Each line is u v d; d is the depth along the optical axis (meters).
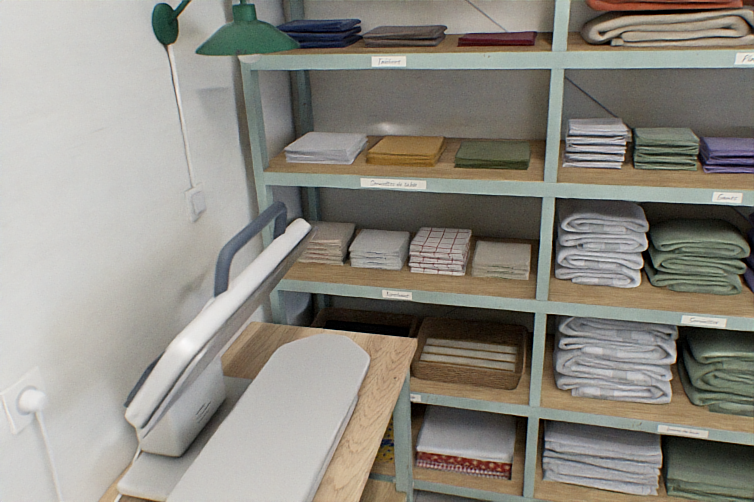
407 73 2.033
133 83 1.343
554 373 2.033
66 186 1.176
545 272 1.725
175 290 1.550
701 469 2.037
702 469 2.037
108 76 1.266
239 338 1.874
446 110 2.049
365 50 1.654
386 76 2.054
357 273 1.962
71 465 1.238
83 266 1.233
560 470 2.069
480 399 1.951
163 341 1.515
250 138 1.787
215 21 1.647
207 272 1.692
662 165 1.668
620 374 1.882
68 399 1.218
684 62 1.432
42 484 1.167
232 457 1.236
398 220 2.250
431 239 1.980
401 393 1.848
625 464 2.018
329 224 2.123
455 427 2.254
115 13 1.274
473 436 2.207
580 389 1.936
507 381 1.964
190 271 1.610
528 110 1.984
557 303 1.751
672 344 1.841
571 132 1.689
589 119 1.778
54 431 1.188
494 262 1.880
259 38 1.323
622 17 1.494
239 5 1.342
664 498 2.027
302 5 2.015
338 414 1.341
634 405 1.891
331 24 1.696
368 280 1.915
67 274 1.193
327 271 1.984
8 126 1.041
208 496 1.147
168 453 1.356
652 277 1.791
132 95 1.342
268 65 1.684
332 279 1.932
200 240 1.647
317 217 2.277
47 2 1.103
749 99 1.816
